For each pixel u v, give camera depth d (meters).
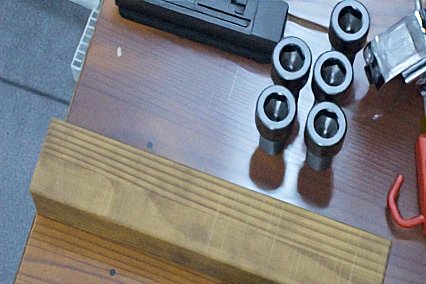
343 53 0.882
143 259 0.875
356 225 0.886
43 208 0.867
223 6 0.909
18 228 1.797
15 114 1.852
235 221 0.838
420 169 0.882
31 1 1.910
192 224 0.837
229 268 0.836
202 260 0.842
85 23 1.901
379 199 0.893
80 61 1.829
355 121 0.911
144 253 0.877
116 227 0.845
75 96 0.913
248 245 0.833
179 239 0.833
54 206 0.854
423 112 0.914
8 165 1.826
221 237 0.834
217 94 0.915
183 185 0.845
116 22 0.932
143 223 0.836
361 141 0.906
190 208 0.840
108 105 0.911
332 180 0.896
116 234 0.860
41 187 0.843
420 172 0.882
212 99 0.914
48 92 1.864
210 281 0.871
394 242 0.883
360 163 0.901
